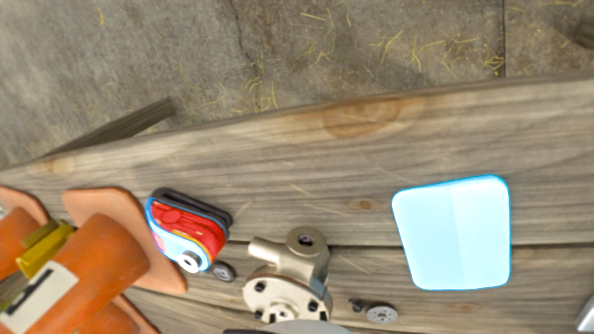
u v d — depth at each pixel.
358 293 0.303
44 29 1.073
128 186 0.344
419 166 0.210
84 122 1.282
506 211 0.195
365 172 0.227
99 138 0.773
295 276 0.206
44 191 0.449
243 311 0.412
